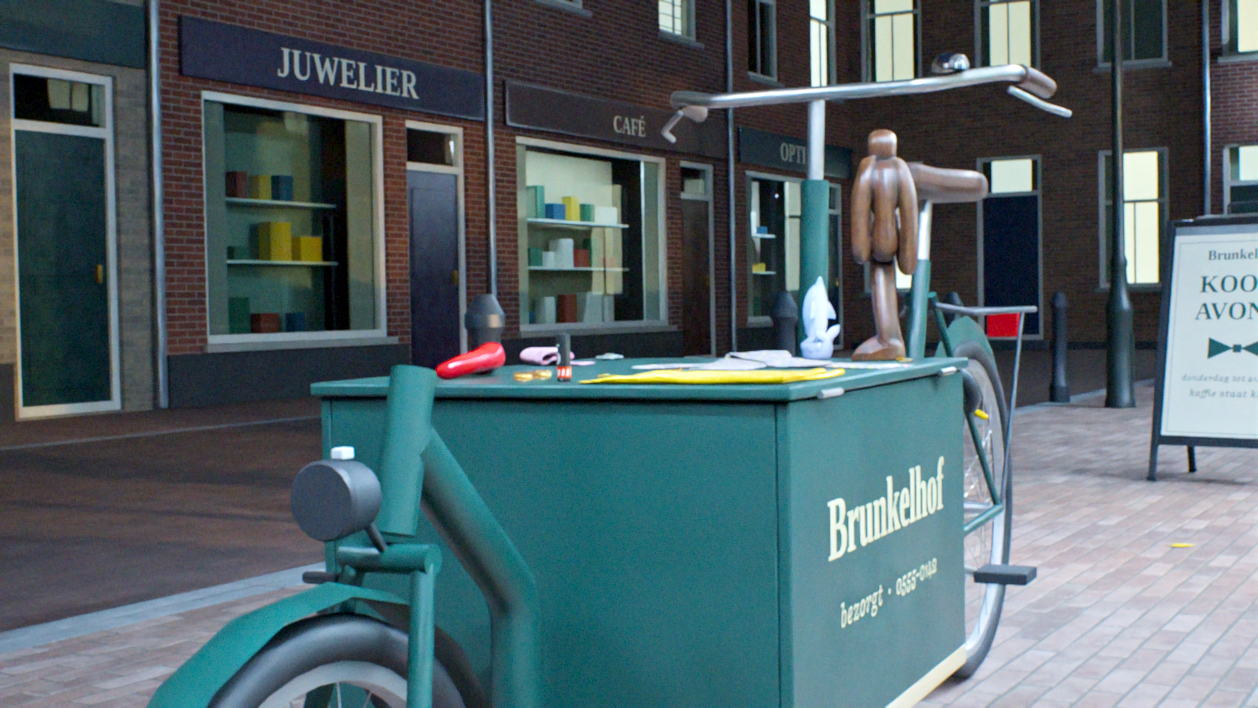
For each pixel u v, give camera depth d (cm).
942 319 288.9
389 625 135.8
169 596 425.7
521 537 162.9
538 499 161.8
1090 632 358.8
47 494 672.7
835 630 161.8
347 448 131.8
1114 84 1081.4
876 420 174.2
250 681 118.7
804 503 153.5
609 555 158.5
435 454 140.1
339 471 128.5
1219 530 510.8
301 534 539.4
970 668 312.7
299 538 529.9
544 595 162.0
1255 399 626.2
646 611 157.0
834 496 161.5
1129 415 1016.7
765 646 151.7
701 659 154.6
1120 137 1081.5
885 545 177.2
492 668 157.2
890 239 202.2
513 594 153.6
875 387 174.1
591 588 159.6
